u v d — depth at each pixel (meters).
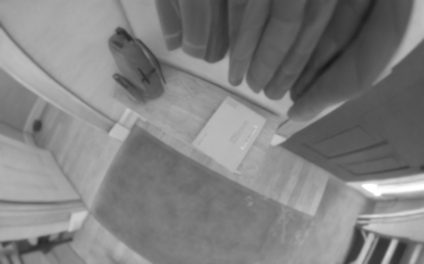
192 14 0.347
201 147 0.742
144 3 0.516
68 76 0.513
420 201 0.393
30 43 0.228
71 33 0.407
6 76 0.500
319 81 0.304
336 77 0.239
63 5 0.278
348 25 0.180
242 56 0.412
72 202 0.877
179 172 1.159
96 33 0.542
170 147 1.220
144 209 1.045
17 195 0.319
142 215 1.027
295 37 0.273
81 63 0.555
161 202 1.074
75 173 1.085
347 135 0.636
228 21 0.454
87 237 0.881
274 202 1.097
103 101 0.839
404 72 0.204
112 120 1.003
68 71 0.500
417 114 0.233
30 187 0.502
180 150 1.217
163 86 0.879
